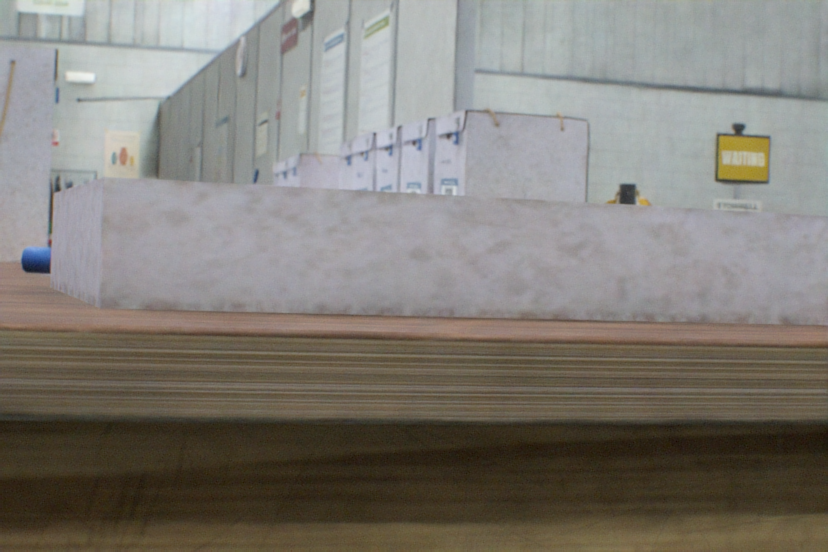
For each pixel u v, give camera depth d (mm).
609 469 319
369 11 7539
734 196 3139
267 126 10344
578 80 19238
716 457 326
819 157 20277
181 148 15489
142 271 334
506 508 313
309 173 5535
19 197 2739
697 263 381
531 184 3689
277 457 299
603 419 293
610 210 373
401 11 6919
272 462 298
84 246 367
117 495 290
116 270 332
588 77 19295
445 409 283
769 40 20034
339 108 8109
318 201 347
